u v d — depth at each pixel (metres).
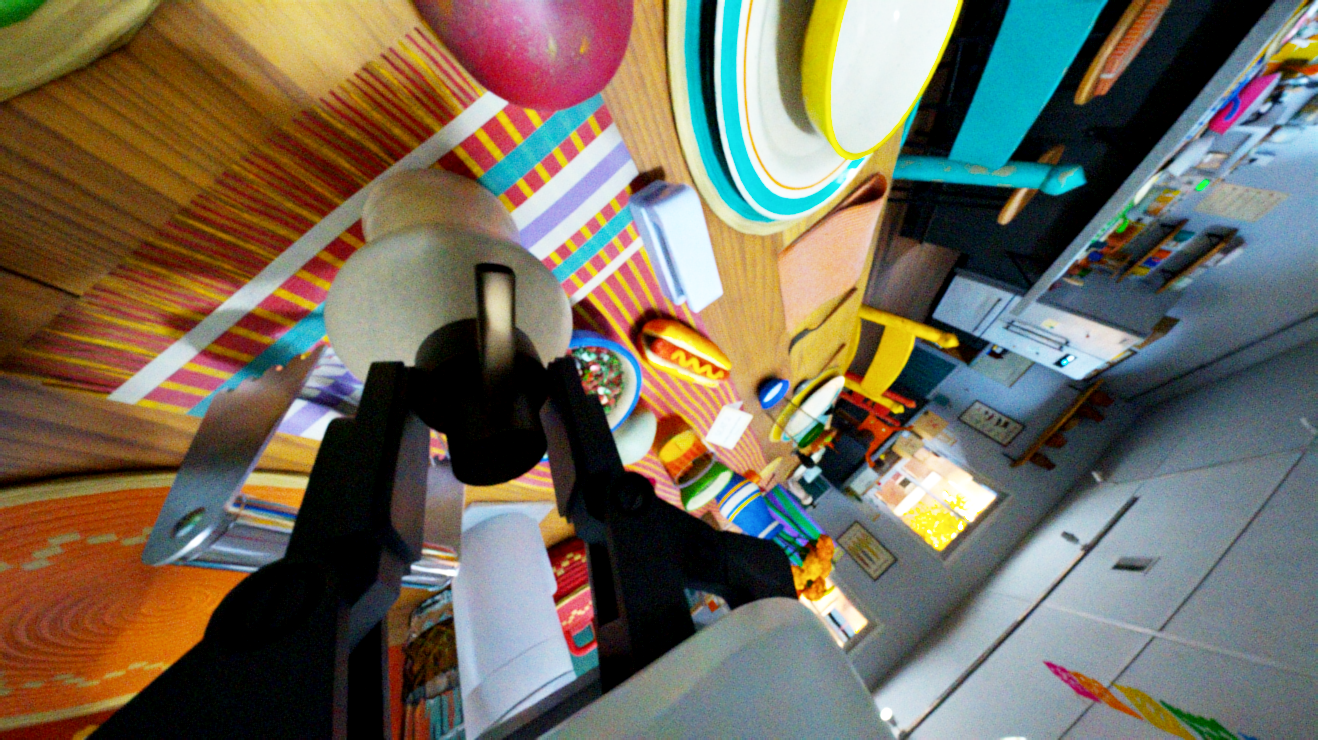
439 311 0.073
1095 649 1.828
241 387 0.129
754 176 0.236
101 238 0.106
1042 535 3.251
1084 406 3.699
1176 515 2.110
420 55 0.125
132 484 0.148
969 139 0.358
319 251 0.142
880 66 0.227
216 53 0.098
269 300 0.142
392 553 0.052
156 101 0.097
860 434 2.008
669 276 0.246
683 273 0.218
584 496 0.065
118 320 0.118
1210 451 2.293
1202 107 0.819
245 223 0.124
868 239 0.403
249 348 0.148
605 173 0.194
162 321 0.125
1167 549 1.964
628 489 0.065
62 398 0.121
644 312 0.287
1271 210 2.034
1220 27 0.838
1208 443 2.371
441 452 0.253
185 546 0.077
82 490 0.138
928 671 2.904
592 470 0.062
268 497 0.192
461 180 0.140
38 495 0.129
